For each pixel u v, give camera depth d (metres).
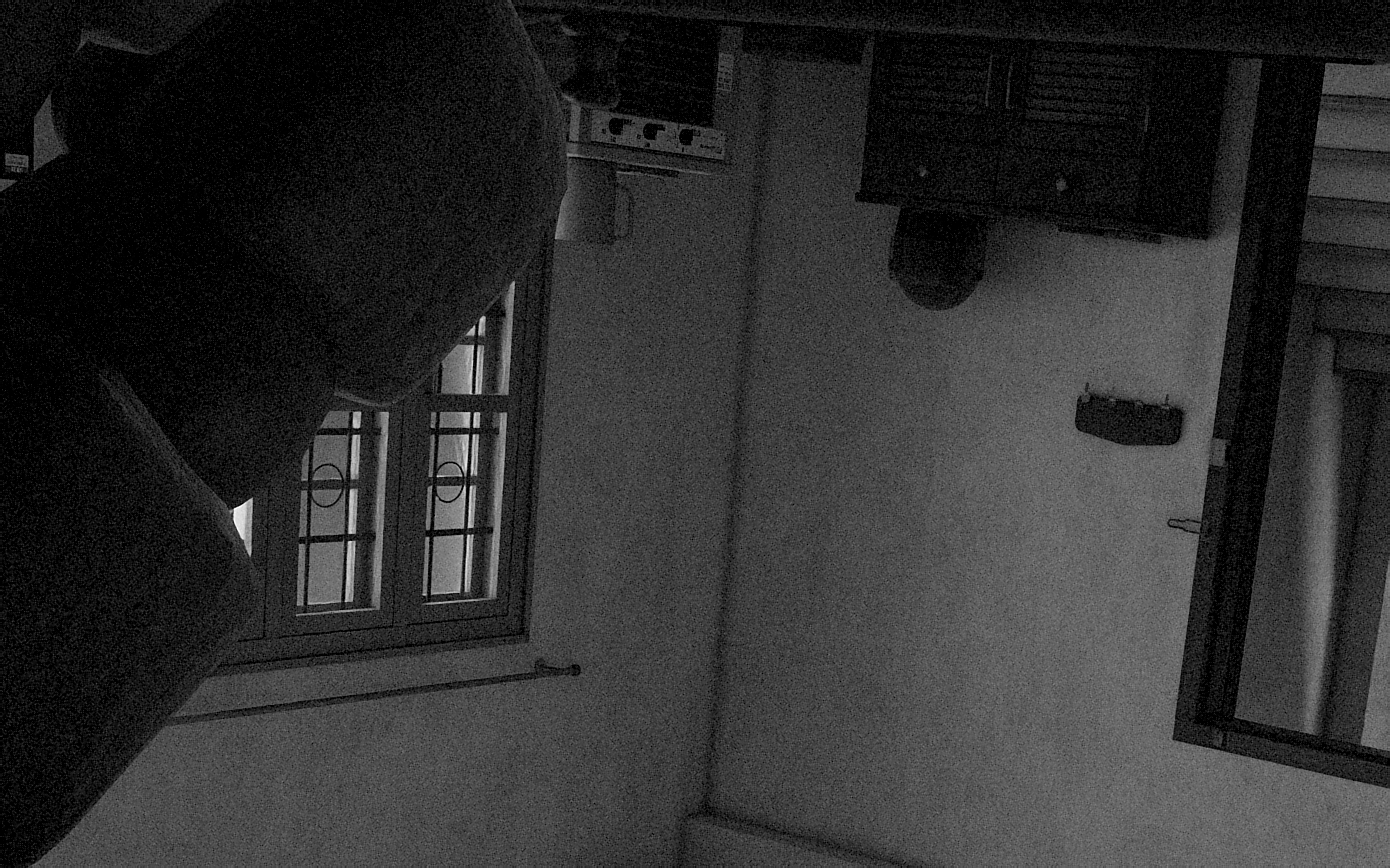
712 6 0.444
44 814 0.090
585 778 6.711
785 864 6.954
